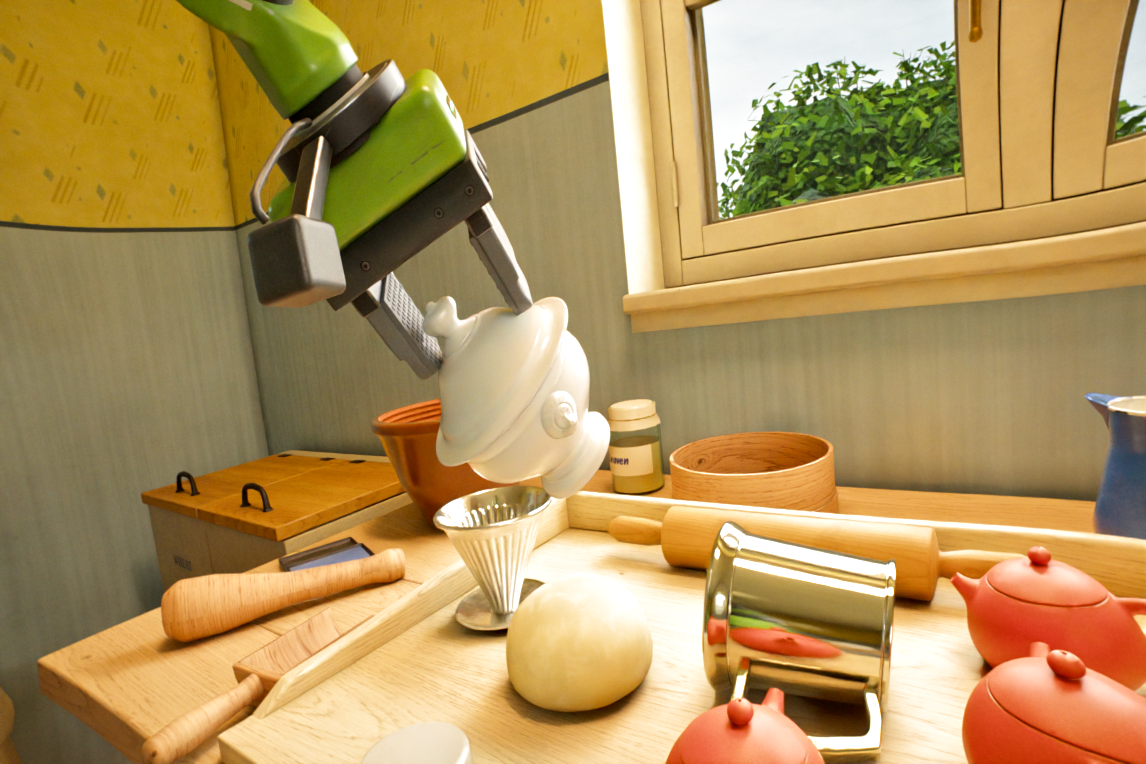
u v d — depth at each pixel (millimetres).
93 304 1662
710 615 428
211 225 1911
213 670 645
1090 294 740
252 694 545
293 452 1854
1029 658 341
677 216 1197
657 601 622
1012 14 848
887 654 385
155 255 1782
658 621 585
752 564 437
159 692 615
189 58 1858
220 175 1932
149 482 1762
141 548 1742
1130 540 510
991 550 560
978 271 783
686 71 1143
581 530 840
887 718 414
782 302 970
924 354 861
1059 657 317
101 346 1674
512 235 1279
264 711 515
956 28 911
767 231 1098
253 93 1796
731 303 1020
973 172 899
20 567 1558
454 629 624
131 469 1726
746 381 1023
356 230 300
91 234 1662
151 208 1774
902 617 531
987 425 825
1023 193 867
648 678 501
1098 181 822
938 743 385
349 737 476
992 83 869
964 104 893
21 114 1585
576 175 1163
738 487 777
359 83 285
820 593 412
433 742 434
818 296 937
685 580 658
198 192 1879
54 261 1605
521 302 343
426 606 654
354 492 1298
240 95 1842
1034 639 402
